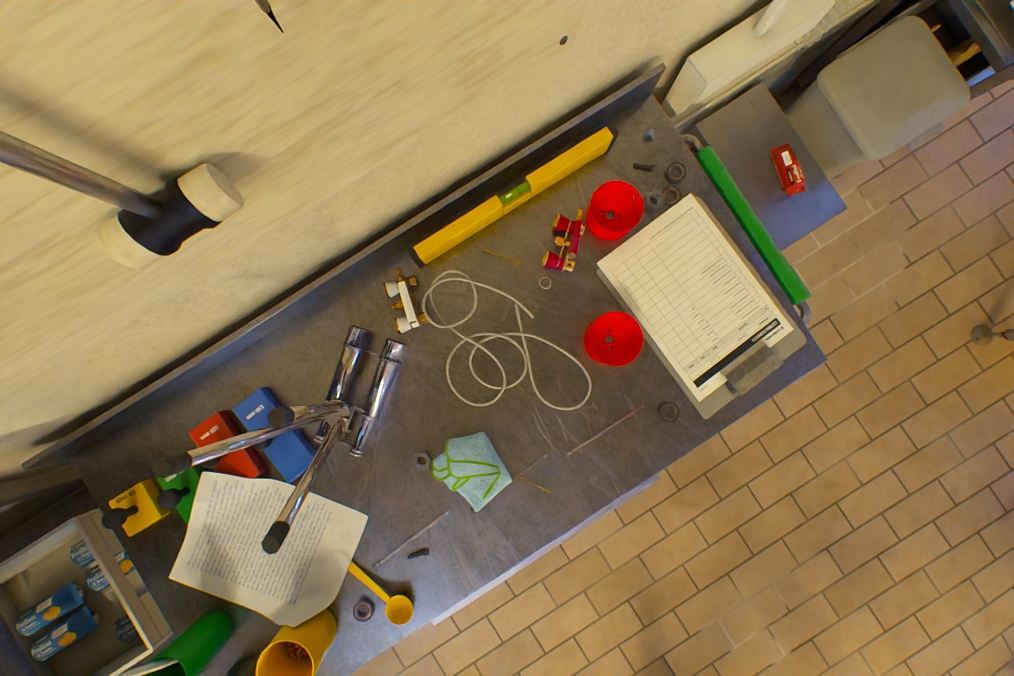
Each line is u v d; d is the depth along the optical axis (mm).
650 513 1560
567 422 680
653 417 681
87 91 236
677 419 681
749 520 1559
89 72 228
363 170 457
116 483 673
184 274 437
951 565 1554
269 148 348
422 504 674
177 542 670
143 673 553
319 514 672
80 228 314
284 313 643
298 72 299
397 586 670
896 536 1557
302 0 257
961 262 1590
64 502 949
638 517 1560
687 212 689
